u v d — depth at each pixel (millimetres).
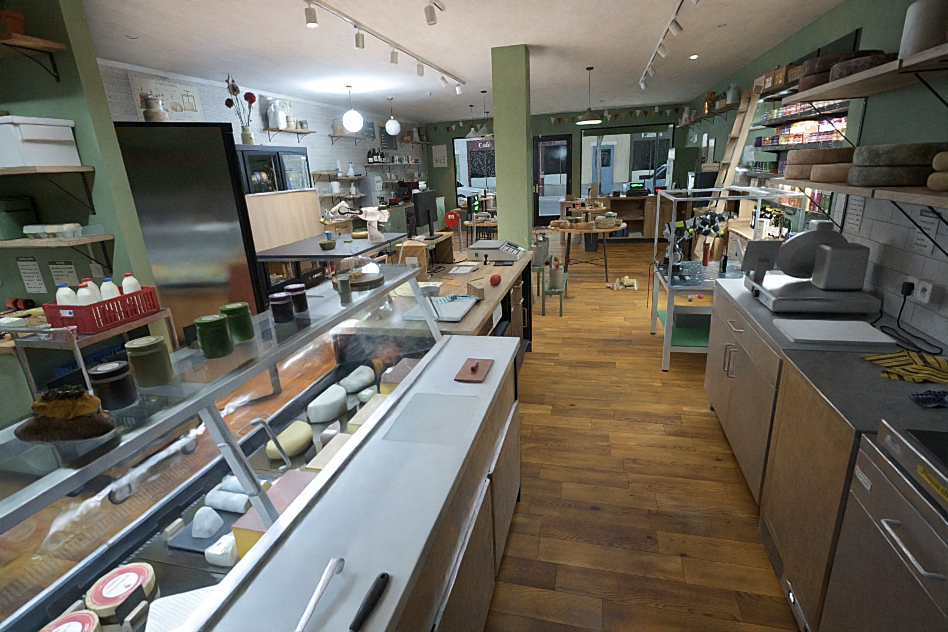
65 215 2818
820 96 2317
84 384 961
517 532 2228
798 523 1684
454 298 2639
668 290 3603
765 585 1890
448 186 13040
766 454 2027
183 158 3013
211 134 3076
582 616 1801
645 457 2735
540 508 2375
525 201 5253
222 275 3289
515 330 3472
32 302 3054
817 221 2309
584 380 3730
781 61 5293
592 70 6401
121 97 4703
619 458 2738
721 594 1861
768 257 2486
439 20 3882
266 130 6661
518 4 3593
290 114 7022
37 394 2454
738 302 2486
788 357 1797
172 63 4834
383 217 5160
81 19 2506
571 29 4351
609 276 6990
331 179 8400
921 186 1709
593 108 10987
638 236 9613
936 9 1598
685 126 10853
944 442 1104
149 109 3809
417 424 1462
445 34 4299
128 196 2782
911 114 2083
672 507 2335
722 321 2780
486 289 2930
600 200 9477
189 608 1060
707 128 8945
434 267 3659
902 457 1138
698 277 3795
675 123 11260
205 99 5695
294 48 4506
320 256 4805
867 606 1250
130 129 2825
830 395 1506
